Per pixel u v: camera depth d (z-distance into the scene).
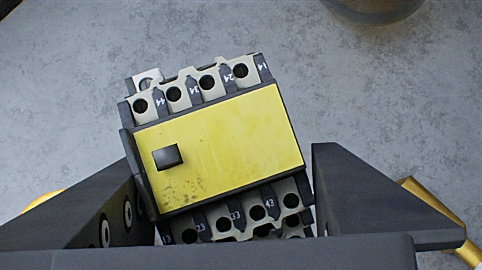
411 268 0.112
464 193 0.470
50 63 0.494
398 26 0.503
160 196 0.192
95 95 0.487
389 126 0.482
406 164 0.475
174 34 0.500
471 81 0.492
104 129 0.480
